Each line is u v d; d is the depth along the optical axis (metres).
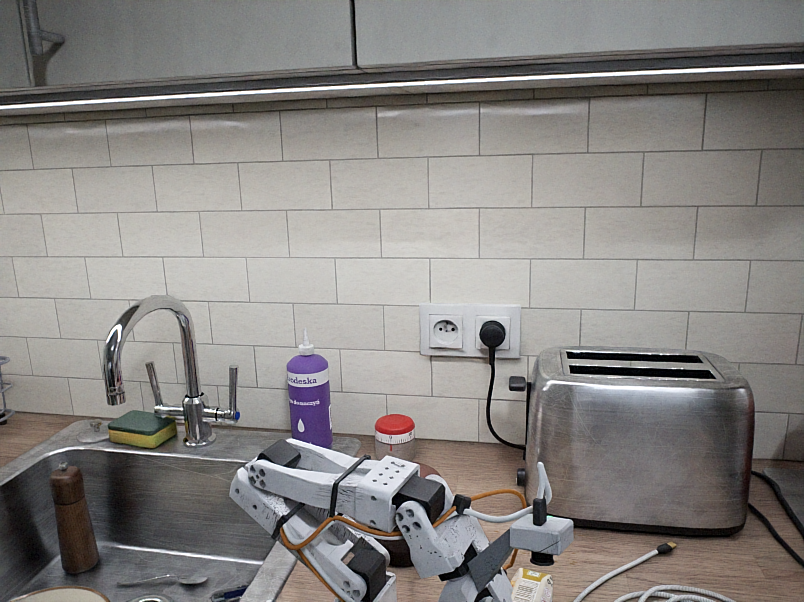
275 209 0.976
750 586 0.656
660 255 0.878
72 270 1.077
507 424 0.985
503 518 0.453
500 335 0.913
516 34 0.550
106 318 1.087
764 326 0.873
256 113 0.945
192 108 0.963
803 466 0.894
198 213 1.004
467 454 0.966
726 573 0.678
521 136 0.877
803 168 0.815
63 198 1.047
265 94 0.825
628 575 0.682
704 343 0.895
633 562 0.695
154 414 1.022
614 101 0.842
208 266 1.023
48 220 1.063
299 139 0.941
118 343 0.803
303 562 0.501
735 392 0.701
